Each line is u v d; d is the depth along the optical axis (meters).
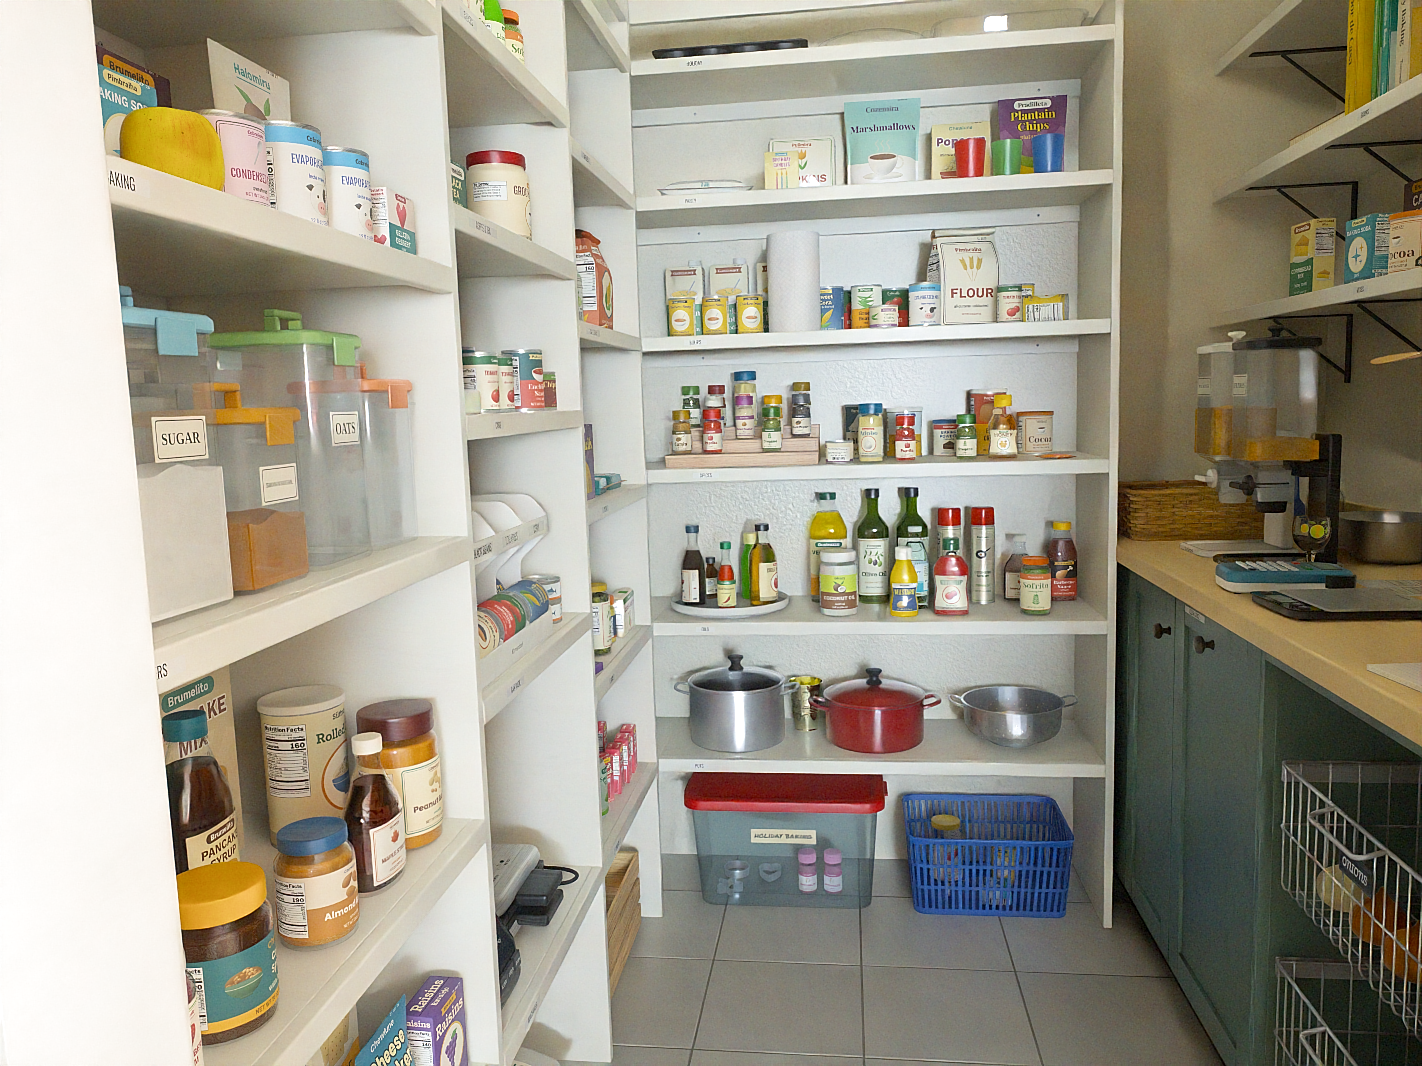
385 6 1.188
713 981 2.317
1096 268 2.451
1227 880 1.811
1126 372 2.665
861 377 2.752
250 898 0.899
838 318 2.536
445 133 1.269
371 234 1.124
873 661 2.839
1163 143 2.589
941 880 2.713
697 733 2.660
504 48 1.495
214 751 1.239
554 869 1.982
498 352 1.900
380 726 1.246
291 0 1.162
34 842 0.483
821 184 2.589
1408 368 2.223
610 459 2.490
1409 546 1.970
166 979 0.573
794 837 2.602
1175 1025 2.103
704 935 2.518
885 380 2.745
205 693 1.224
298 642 1.369
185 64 1.294
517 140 1.850
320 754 1.279
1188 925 2.026
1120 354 2.662
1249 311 2.356
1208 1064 1.978
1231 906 1.793
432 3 1.246
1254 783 1.660
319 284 1.260
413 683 1.355
